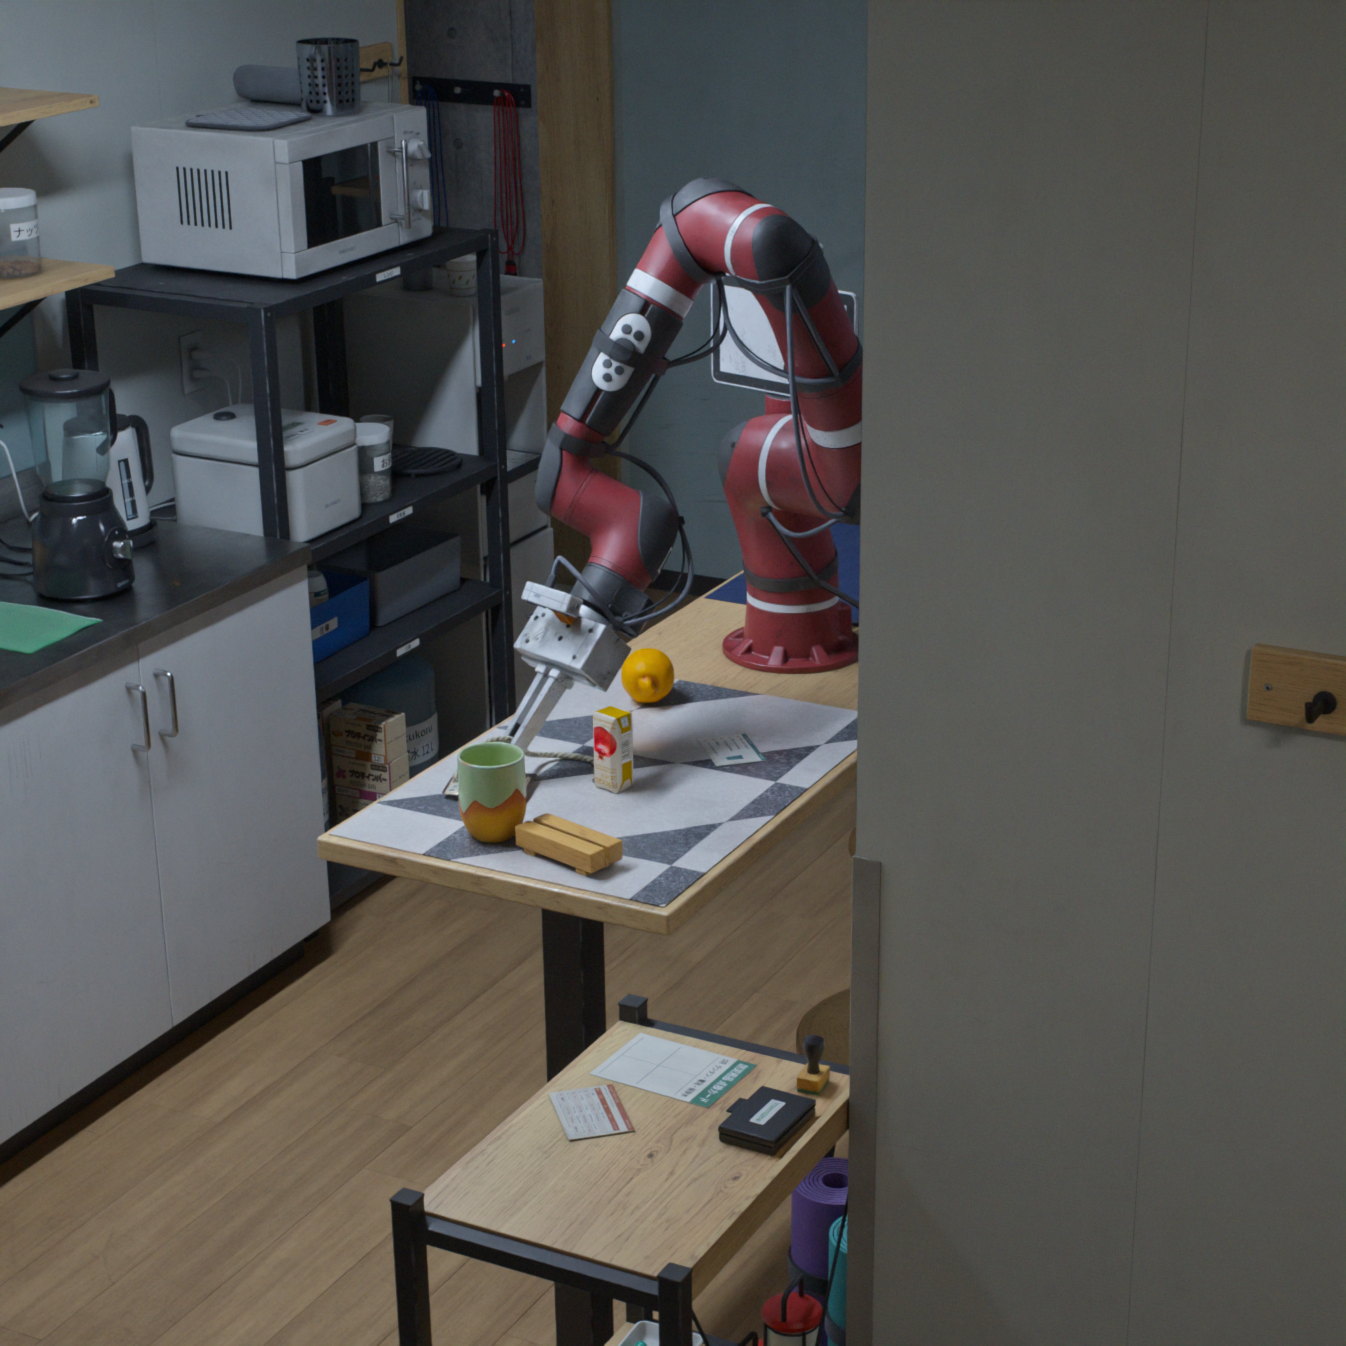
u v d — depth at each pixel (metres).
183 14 5.084
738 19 6.458
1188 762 2.420
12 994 4.200
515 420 5.880
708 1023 4.808
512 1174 2.624
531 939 5.132
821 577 3.797
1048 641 2.443
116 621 4.328
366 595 5.258
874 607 2.514
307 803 4.867
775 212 3.338
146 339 5.144
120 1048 4.478
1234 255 2.241
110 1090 4.581
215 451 4.917
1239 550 2.329
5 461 4.839
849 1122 2.730
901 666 2.523
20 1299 3.988
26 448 4.884
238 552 4.672
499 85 6.808
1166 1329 2.641
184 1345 3.877
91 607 4.394
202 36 5.146
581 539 7.084
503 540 5.542
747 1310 3.959
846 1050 3.314
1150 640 2.396
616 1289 2.453
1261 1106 2.507
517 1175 2.622
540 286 5.712
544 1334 3.902
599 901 3.104
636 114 6.671
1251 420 2.284
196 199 4.854
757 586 3.819
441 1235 2.531
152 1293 4.002
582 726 3.613
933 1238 2.734
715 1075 2.809
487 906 5.271
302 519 4.912
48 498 4.391
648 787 3.413
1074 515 2.389
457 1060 4.680
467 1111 4.512
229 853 4.670
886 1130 2.715
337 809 5.446
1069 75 2.254
